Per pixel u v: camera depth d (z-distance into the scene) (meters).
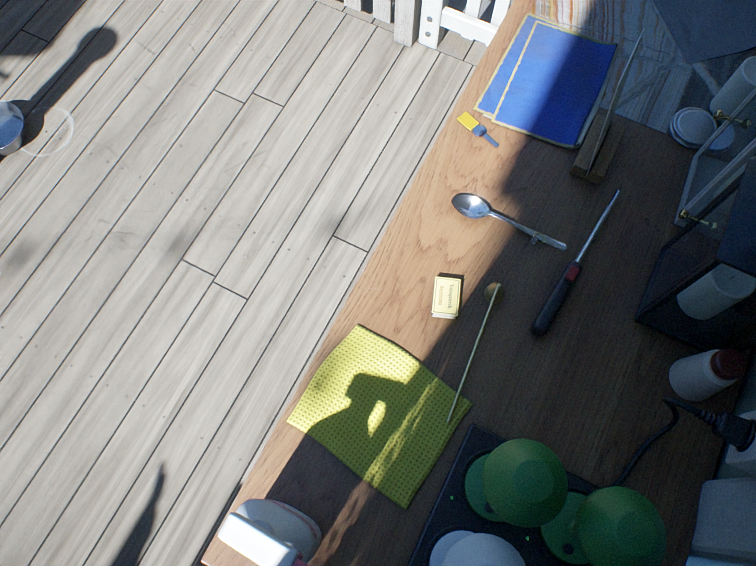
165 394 1.760
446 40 2.204
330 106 2.104
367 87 2.131
